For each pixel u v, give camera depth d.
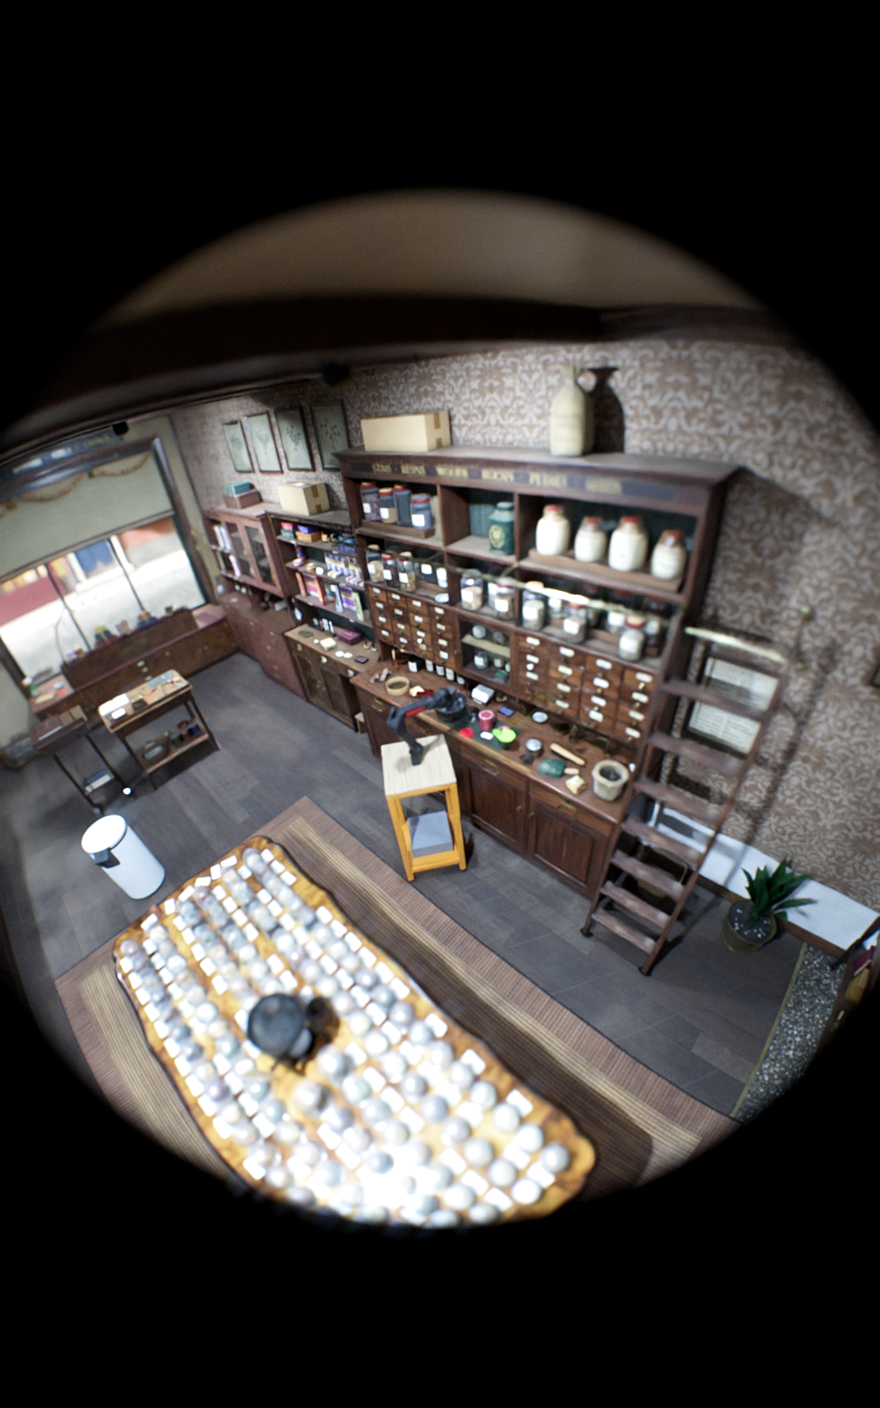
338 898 2.959
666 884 2.012
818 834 2.014
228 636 5.618
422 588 2.932
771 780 2.069
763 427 1.409
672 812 2.625
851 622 1.516
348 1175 1.268
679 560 1.710
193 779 4.016
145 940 2.017
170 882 3.159
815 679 1.711
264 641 4.680
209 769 4.102
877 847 1.809
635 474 1.566
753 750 1.487
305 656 4.188
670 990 2.289
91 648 4.637
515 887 2.903
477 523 2.500
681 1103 1.845
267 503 3.965
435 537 2.552
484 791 2.934
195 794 3.861
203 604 5.821
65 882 3.201
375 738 3.714
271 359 0.816
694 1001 2.222
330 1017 1.678
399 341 0.999
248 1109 1.447
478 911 2.801
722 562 1.758
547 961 2.511
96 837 2.773
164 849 3.406
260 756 4.176
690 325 1.355
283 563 3.932
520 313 1.236
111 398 0.697
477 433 2.223
